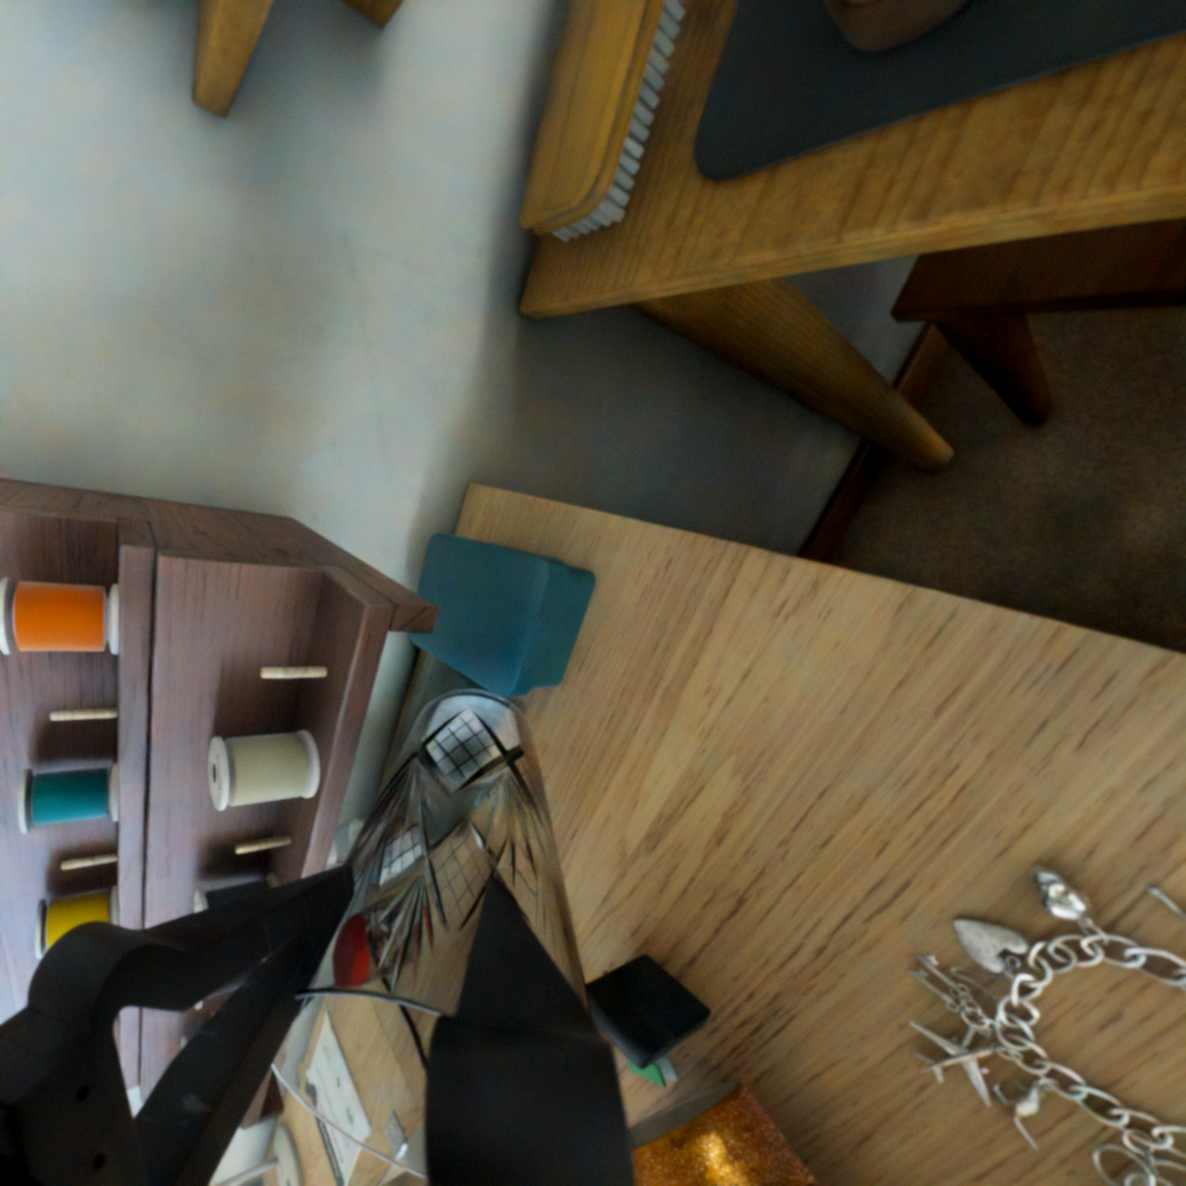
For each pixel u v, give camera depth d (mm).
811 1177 175
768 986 205
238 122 237
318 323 295
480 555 308
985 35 136
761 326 339
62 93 208
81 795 237
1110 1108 123
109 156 224
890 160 162
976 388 572
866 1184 172
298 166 255
